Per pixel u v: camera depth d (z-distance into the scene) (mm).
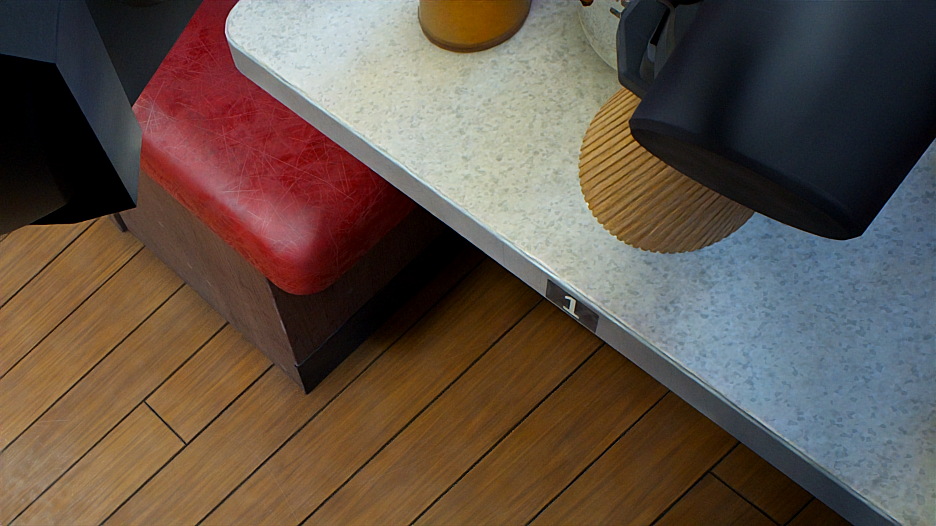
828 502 538
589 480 1294
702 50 239
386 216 1055
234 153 1063
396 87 675
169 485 1458
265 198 1037
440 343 1416
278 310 1227
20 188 152
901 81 219
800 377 539
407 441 1380
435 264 1425
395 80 678
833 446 523
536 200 618
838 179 227
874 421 521
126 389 1534
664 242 541
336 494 1382
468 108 654
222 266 1284
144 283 1591
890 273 544
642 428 1297
